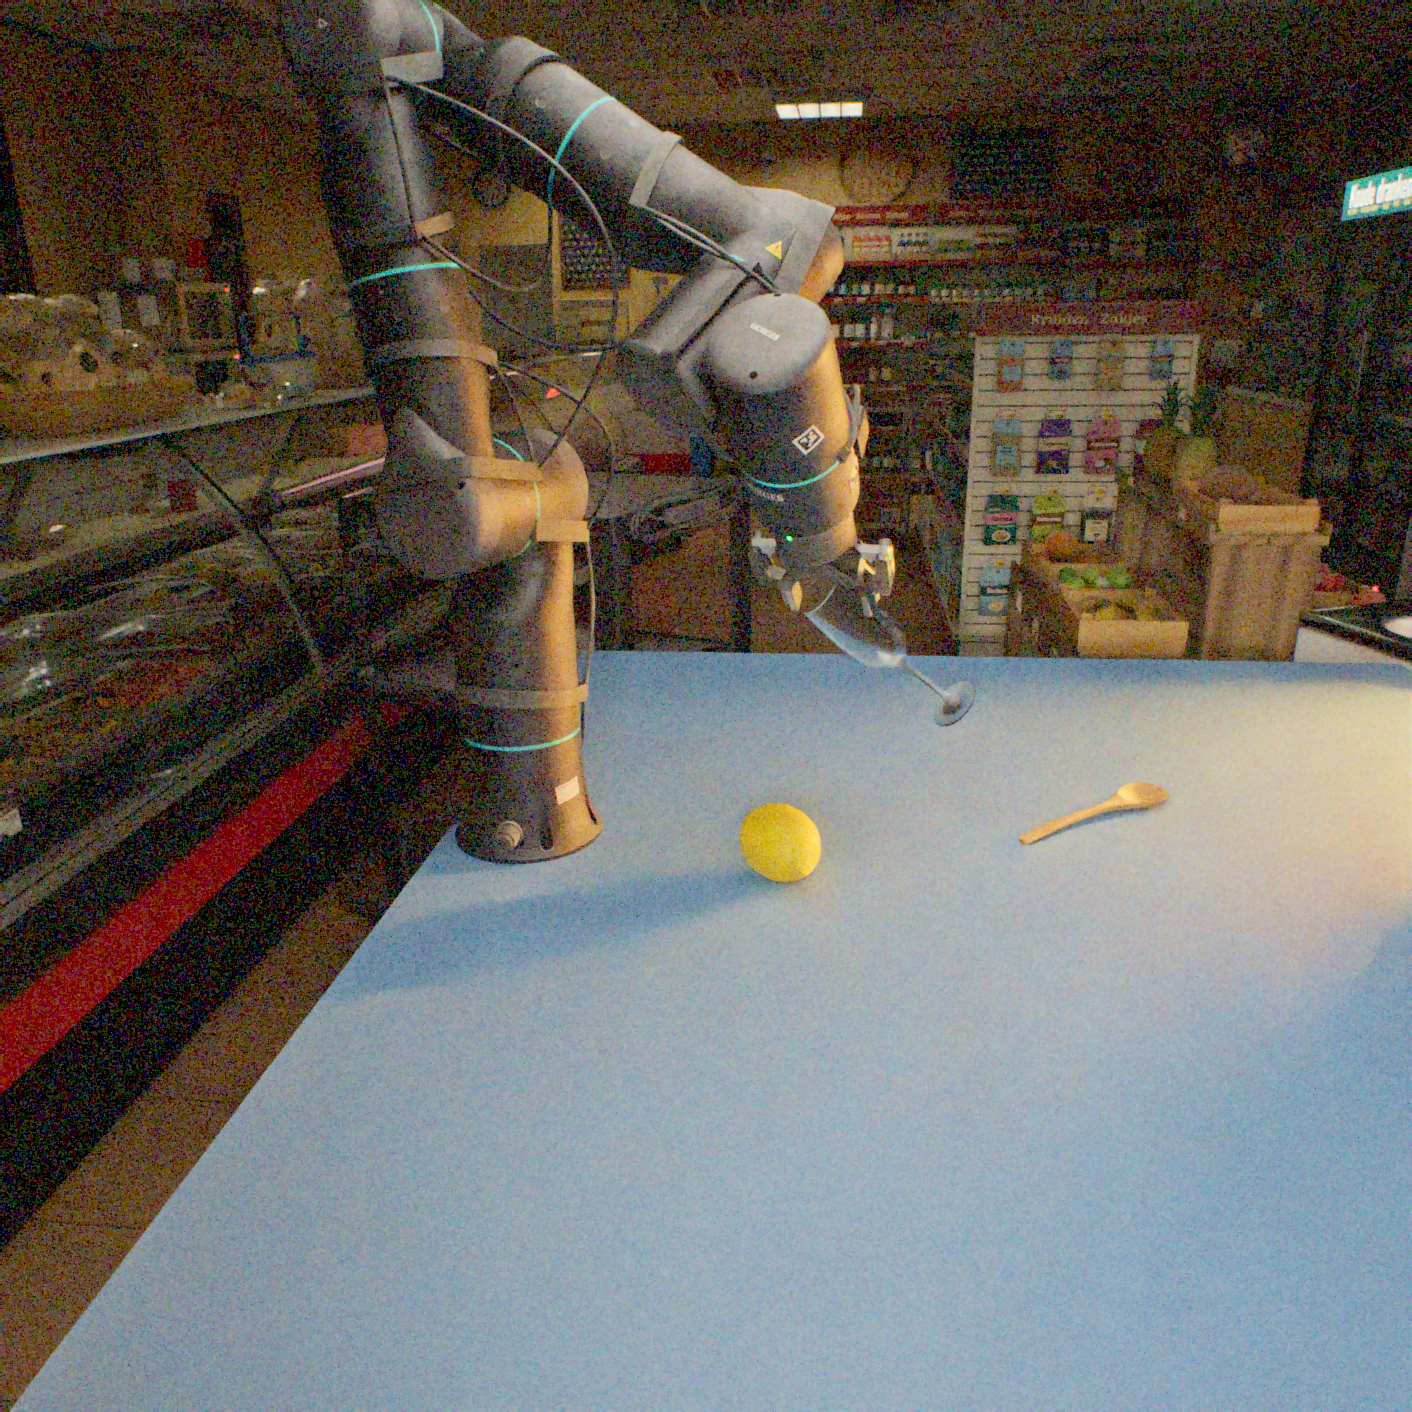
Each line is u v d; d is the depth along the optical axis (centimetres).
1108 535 431.4
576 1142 77.0
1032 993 92.8
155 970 215.4
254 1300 64.9
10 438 226.2
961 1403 58.1
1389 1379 58.9
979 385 421.8
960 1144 76.2
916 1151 75.6
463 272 100.3
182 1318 63.7
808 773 137.5
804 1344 61.6
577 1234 69.3
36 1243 181.7
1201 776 134.7
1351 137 680.9
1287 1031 87.4
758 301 86.4
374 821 324.6
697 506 224.5
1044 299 837.5
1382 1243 67.4
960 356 885.2
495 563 107.0
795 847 107.7
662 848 118.9
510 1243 68.7
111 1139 204.8
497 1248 68.3
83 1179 195.3
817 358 82.9
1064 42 605.1
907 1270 66.3
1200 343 824.5
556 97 93.3
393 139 93.6
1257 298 810.3
